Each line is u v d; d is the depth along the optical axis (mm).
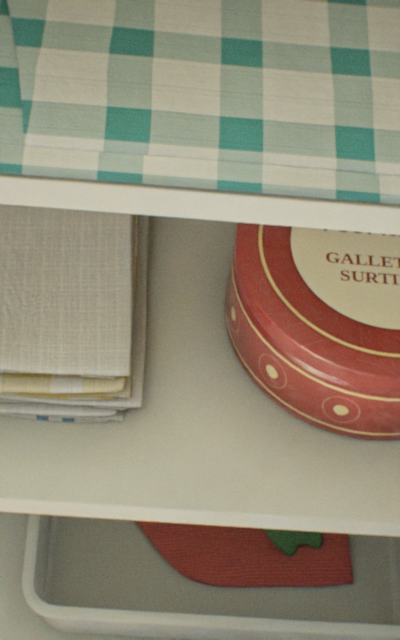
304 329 767
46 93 546
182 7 587
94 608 994
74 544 1098
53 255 819
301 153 542
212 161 539
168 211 551
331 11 595
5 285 801
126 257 821
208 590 1085
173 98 551
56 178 537
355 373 757
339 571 1093
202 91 555
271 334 779
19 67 552
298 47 578
